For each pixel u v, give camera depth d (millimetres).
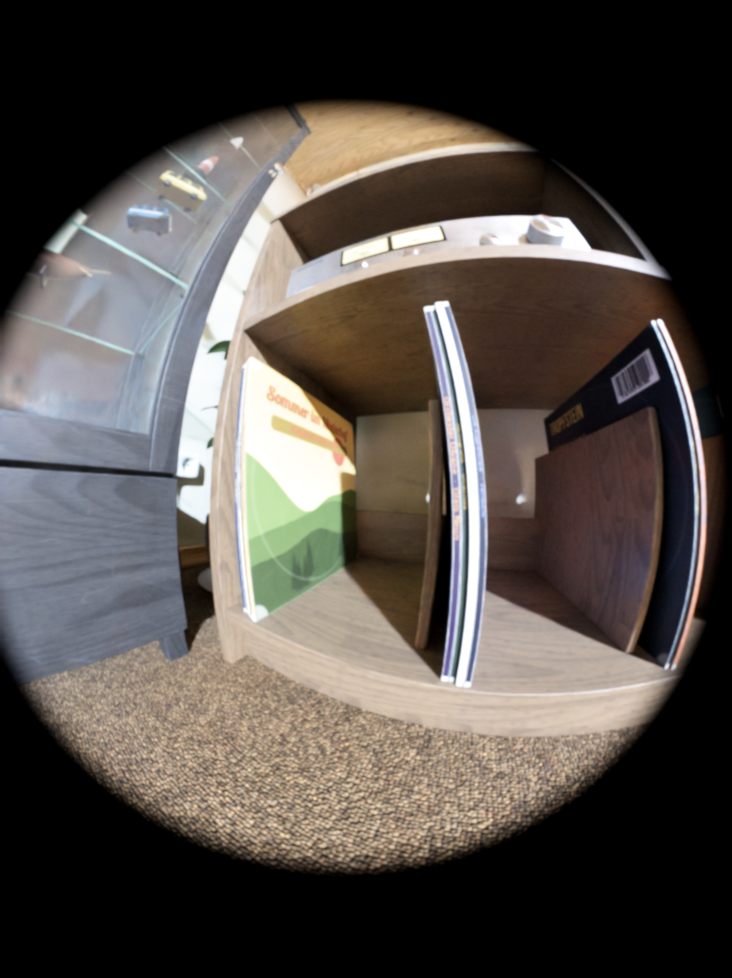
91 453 130
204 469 613
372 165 600
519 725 109
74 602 104
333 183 690
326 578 363
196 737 110
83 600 113
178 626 204
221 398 240
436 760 107
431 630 209
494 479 474
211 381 604
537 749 84
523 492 441
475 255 121
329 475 399
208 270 202
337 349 297
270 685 204
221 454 235
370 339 270
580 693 76
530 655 138
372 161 571
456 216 214
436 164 126
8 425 56
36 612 69
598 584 157
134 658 177
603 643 112
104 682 119
